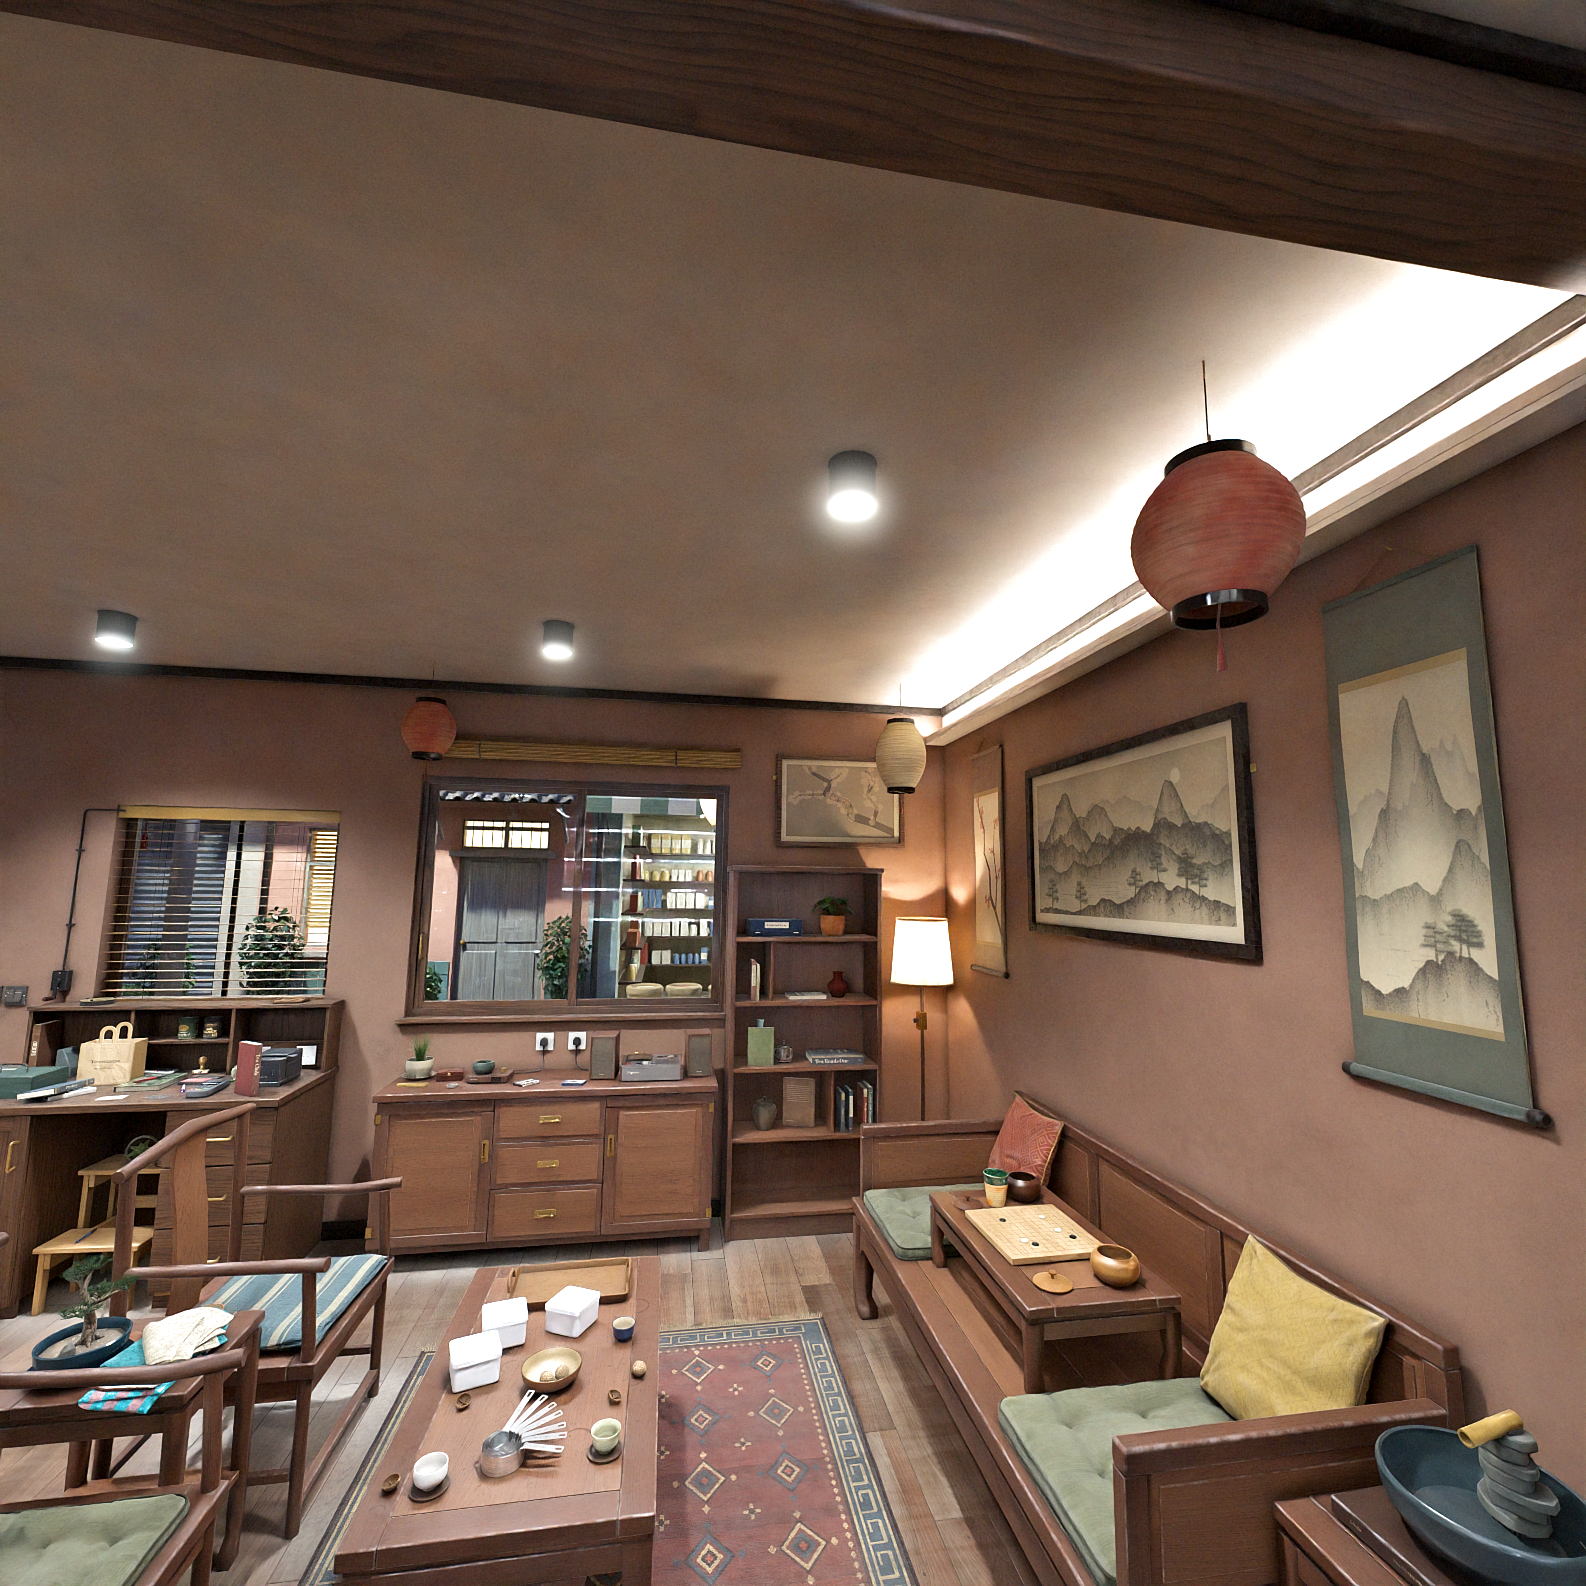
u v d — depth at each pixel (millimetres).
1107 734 2786
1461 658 1525
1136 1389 1860
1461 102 937
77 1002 3544
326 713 3903
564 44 843
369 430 1790
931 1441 2345
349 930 3796
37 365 1577
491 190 1166
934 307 1389
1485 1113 1464
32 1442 1609
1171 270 1299
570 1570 1508
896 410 1690
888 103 902
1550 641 1383
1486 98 945
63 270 1330
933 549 2379
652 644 3354
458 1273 3317
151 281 1352
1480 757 1483
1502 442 1409
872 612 2930
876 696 4214
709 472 1953
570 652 3103
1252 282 1323
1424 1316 1567
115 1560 1391
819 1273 3358
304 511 2186
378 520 2235
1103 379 1578
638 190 1162
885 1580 1866
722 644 3341
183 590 2796
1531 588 1417
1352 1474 1409
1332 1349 1592
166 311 1423
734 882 3853
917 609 2892
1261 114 909
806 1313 3039
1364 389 1599
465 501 2117
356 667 3774
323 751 3878
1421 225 1057
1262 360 1516
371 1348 2532
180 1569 1499
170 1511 1503
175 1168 2217
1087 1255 2153
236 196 1181
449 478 1998
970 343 1479
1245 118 914
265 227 1237
